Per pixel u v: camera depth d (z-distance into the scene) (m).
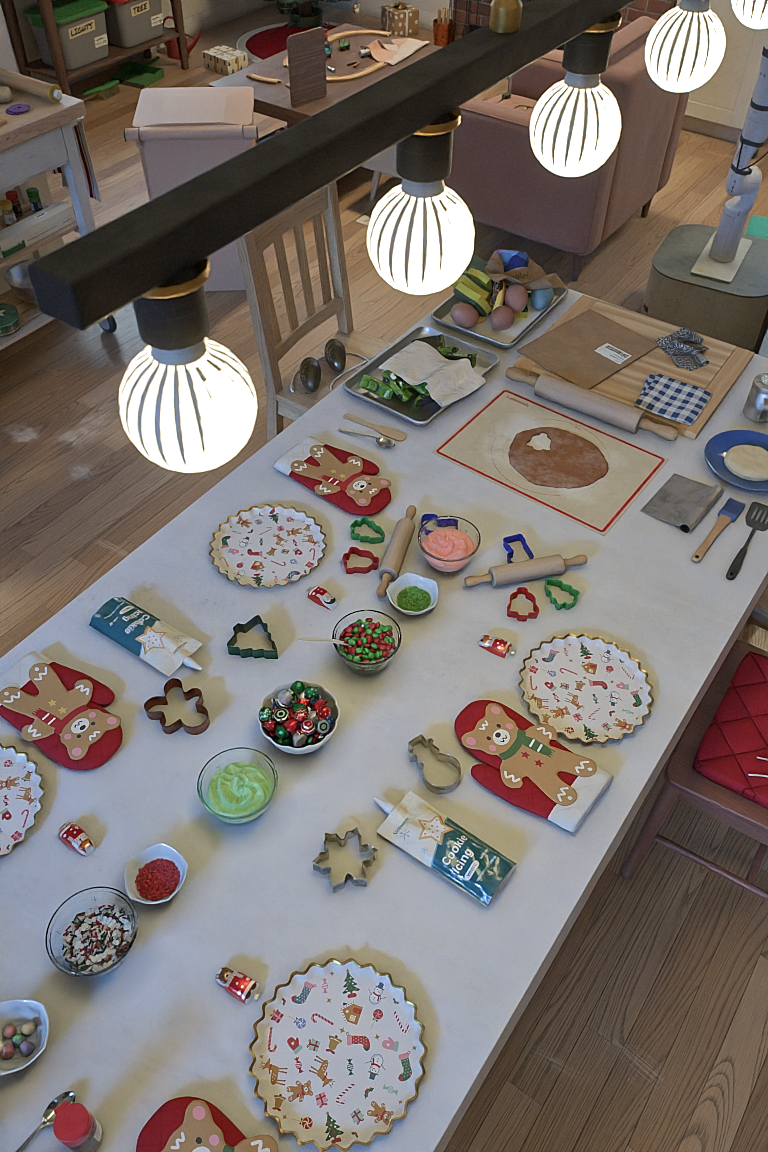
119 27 5.113
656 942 2.040
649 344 2.235
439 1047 1.190
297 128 0.535
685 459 1.981
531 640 1.643
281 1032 1.200
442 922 1.300
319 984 1.241
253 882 1.336
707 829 2.225
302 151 0.514
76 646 1.624
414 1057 1.181
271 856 1.364
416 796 1.419
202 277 0.476
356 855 1.366
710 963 2.011
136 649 1.601
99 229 0.452
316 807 1.418
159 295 0.468
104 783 1.443
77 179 3.156
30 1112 1.136
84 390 3.380
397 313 3.748
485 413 2.080
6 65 3.227
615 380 2.141
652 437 2.030
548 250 4.105
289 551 1.785
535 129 0.812
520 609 1.691
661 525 1.844
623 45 3.487
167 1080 1.161
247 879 1.339
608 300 3.829
